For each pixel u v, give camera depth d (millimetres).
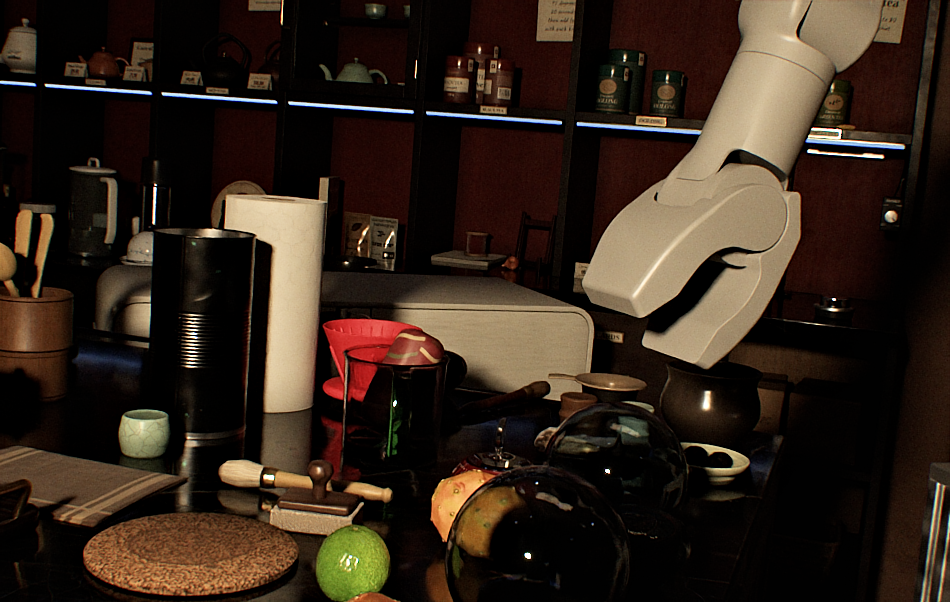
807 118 732
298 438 1149
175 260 1093
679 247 693
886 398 2236
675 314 761
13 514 824
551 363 1985
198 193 3201
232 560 796
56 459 1011
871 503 2266
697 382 1219
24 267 1223
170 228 1161
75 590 745
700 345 728
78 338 1561
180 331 1101
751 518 1007
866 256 2684
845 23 731
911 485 2719
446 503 856
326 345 1365
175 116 3054
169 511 907
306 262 1237
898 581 2752
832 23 729
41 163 3128
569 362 1997
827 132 2426
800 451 2351
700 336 731
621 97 2612
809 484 2790
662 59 2796
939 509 1113
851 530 2767
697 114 2782
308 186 3019
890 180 2649
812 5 721
